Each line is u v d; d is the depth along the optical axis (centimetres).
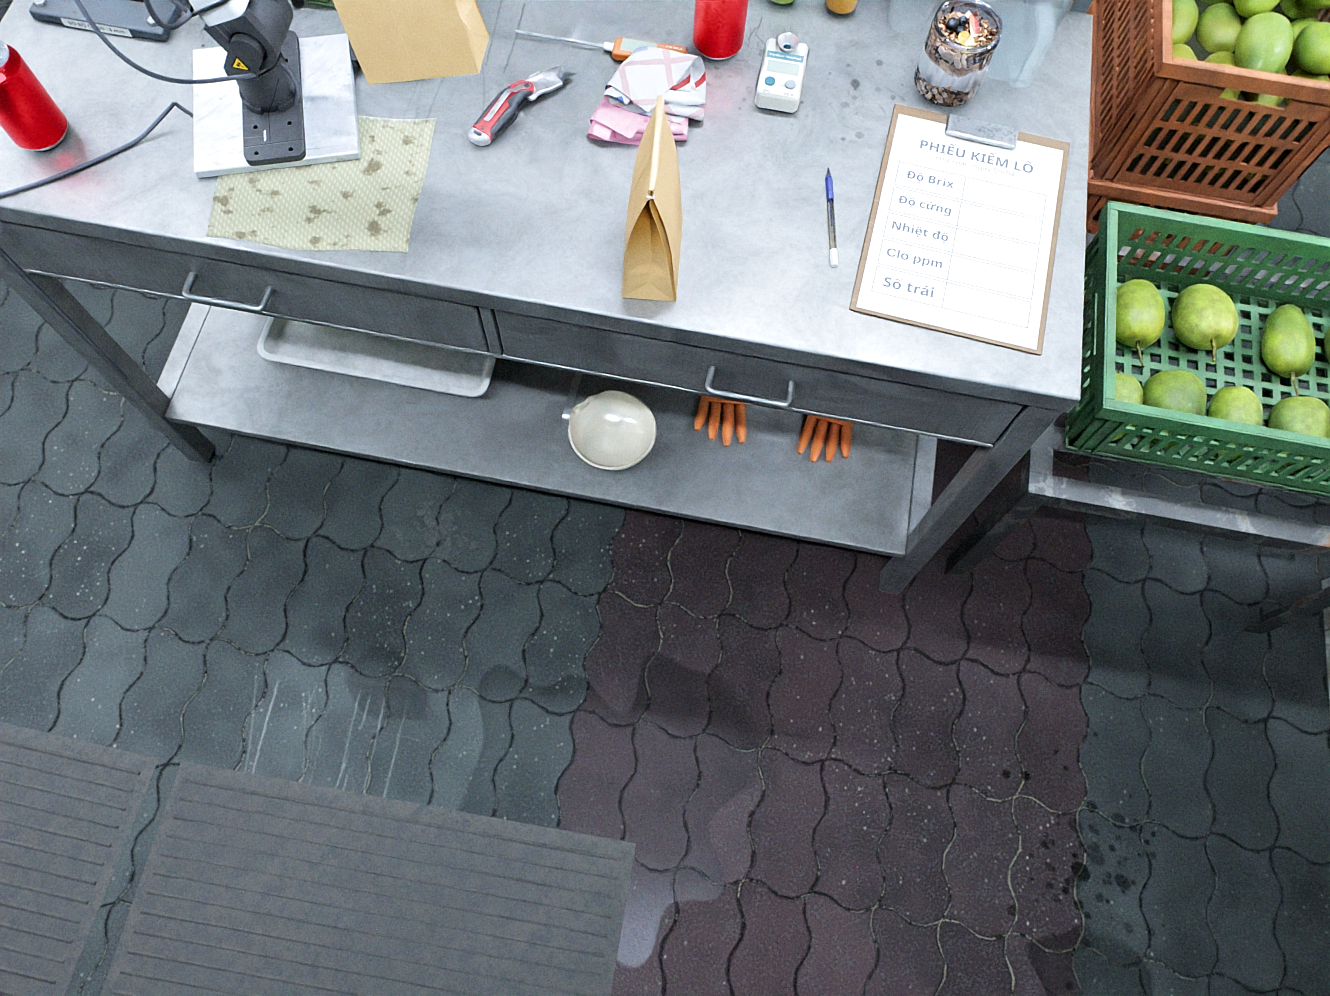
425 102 123.1
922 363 111.5
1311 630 184.9
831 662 179.6
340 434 171.4
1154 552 189.7
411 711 173.9
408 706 174.2
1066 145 123.4
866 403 121.7
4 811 165.1
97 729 171.0
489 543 185.9
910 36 129.9
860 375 115.8
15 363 196.7
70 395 194.5
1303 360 149.5
